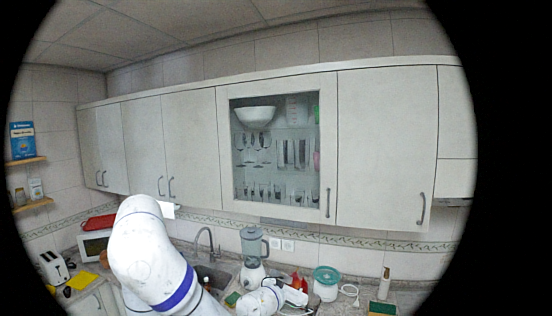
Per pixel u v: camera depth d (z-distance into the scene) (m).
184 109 1.201
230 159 1.120
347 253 1.241
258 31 1.289
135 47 1.414
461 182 0.698
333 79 0.863
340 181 0.906
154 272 0.337
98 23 1.006
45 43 1.077
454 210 0.958
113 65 1.748
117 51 1.445
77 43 1.199
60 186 1.585
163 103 1.261
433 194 0.756
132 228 0.363
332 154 0.906
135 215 0.414
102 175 1.577
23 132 1.238
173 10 0.987
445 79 0.682
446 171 0.724
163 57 1.625
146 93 1.307
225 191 1.160
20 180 1.284
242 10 1.037
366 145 0.844
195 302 0.394
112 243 0.345
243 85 1.034
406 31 0.959
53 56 1.318
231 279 1.356
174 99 1.222
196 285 0.400
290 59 1.235
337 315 1.001
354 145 0.864
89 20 0.952
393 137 0.797
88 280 1.296
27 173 1.337
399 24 0.968
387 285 1.028
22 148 1.232
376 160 0.835
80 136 1.714
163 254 0.359
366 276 1.206
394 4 0.915
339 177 0.906
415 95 0.742
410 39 0.958
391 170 0.815
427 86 0.718
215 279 1.479
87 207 1.802
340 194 0.913
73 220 1.674
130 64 1.771
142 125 1.360
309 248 1.340
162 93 1.252
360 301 1.070
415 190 0.783
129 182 1.496
